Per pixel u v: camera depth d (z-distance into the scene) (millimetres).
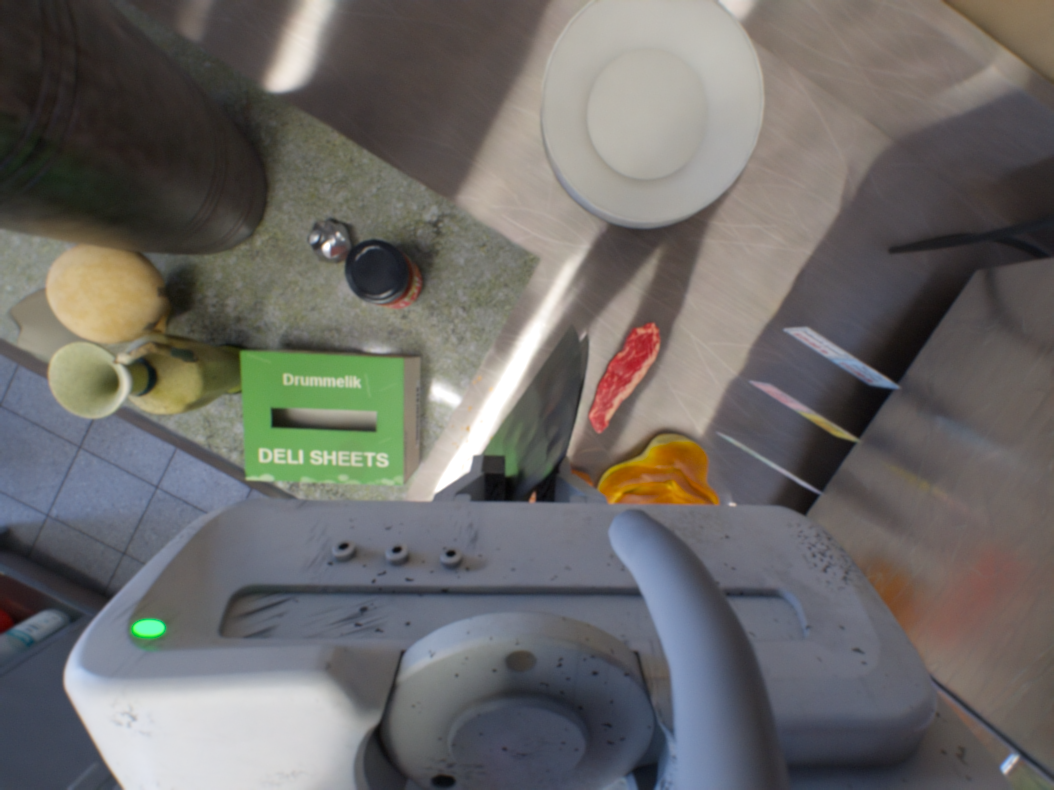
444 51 489
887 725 90
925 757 96
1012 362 413
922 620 368
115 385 384
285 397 462
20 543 1489
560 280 525
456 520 140
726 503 568
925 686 97
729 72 462
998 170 476
